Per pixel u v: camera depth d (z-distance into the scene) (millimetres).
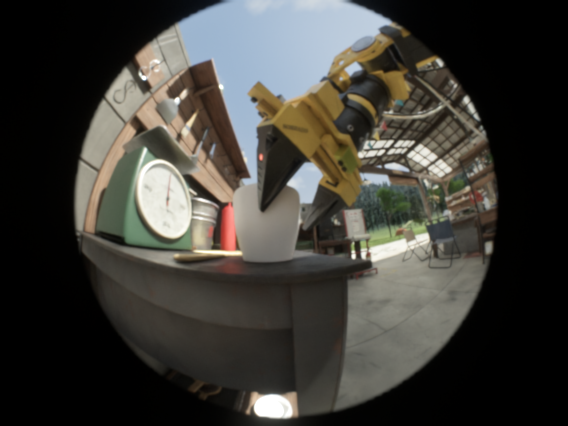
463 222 945
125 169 122
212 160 785
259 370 72
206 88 453
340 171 136
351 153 108
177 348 68
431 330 266
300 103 83
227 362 73
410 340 311
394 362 221
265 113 86
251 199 124
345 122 104
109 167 135
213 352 76
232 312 67
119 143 153
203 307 66
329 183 163
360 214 2757
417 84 746
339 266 70
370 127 109
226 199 1057
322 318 65
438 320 296
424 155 3362
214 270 69
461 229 1048
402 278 1402
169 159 250
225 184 1037
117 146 148
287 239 127
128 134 177
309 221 163
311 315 66
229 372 66
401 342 342
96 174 106
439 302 458
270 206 123
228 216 445
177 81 293
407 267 1790
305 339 59
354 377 239
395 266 2154
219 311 67
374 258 3801
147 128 241
